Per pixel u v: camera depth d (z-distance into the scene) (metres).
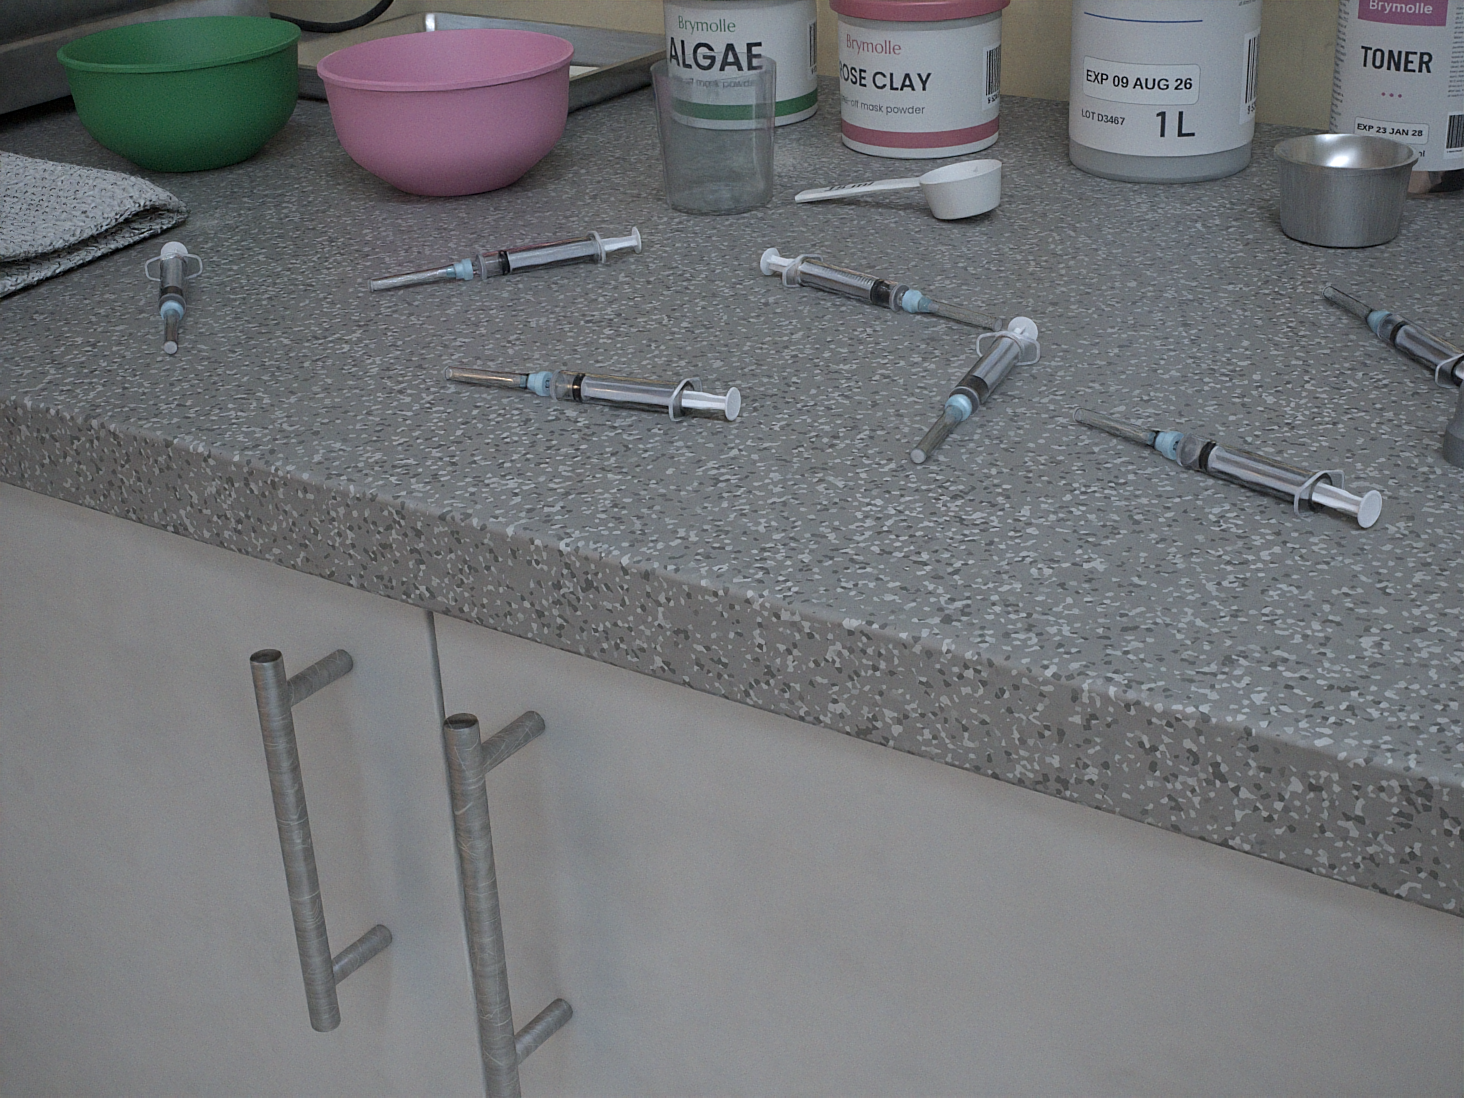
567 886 0.751
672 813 0.704
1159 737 0.529
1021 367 0.745
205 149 1.023
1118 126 0.948
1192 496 0.637
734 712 0.668
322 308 0.838
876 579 0.594
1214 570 0.591
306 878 0.773
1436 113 0.896
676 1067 0.757
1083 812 0.604
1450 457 0.651
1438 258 0.840
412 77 1.034
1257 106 1.066
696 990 0.734
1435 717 0.512
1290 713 0.517
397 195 0.988
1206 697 0.526
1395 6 0.884
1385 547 0.600
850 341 0.777
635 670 0.629
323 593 0.765
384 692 0.767
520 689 0.723
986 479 0.656
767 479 0.662
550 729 0.723
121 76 0.994
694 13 1.053
